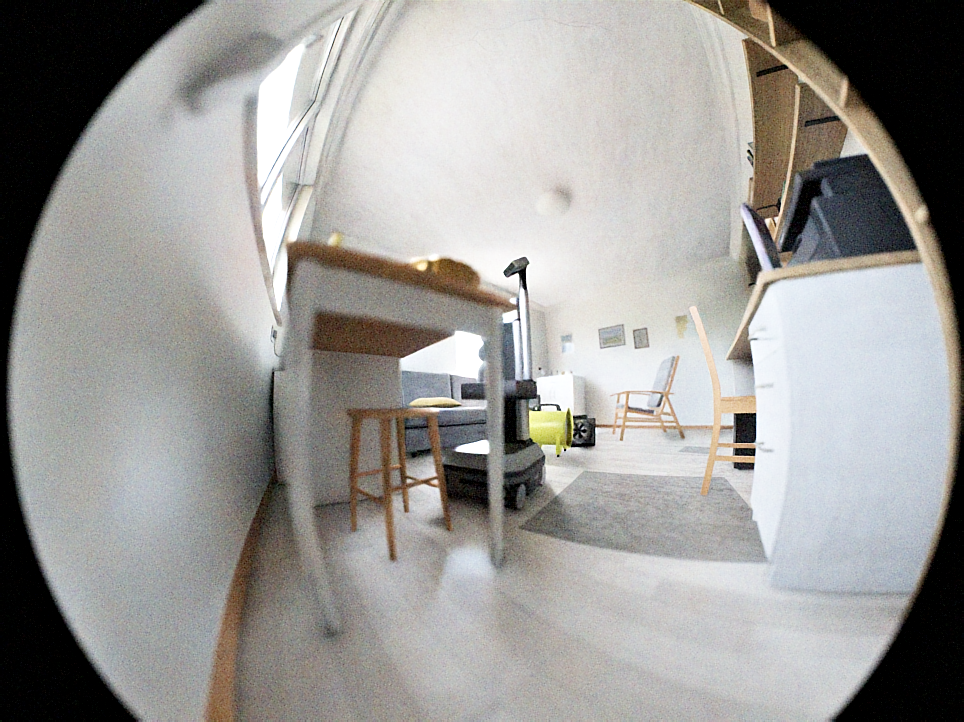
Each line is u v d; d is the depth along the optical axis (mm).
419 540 722
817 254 243
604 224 2311
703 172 1237
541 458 1220
